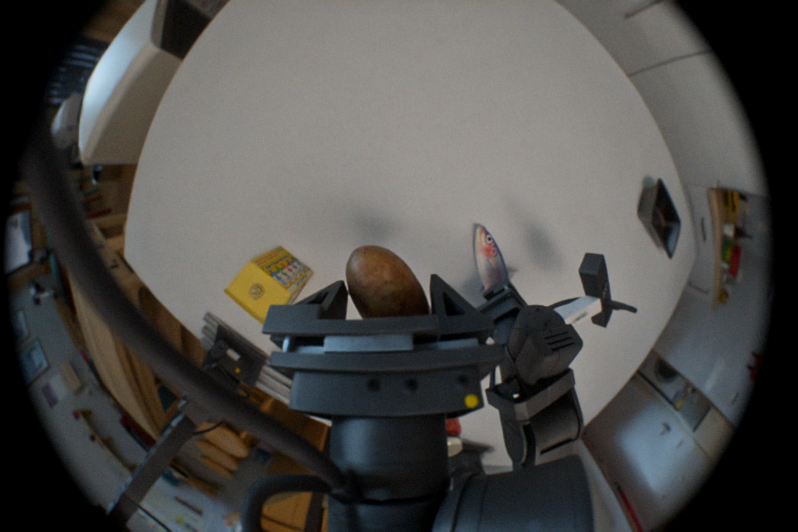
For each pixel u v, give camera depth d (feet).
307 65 0.955
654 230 0.972
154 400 2.328
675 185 1.008
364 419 0.246
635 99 0.843
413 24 0.872
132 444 2.318
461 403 0.239
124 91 0.681
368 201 1.183
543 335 0.562
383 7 0.828
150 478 0.297
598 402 1.763
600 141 1.016
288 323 0.328
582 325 1.404
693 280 1.902
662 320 1.455
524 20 0.790
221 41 0.828
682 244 1.176
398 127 1.073
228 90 0.968
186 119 0.997
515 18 0.794
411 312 0.452
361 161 1.125
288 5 0.784
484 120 1.046
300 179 1.149
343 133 1.082
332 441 0.253
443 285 0.460
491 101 1.010
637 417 3.501
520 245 1.236
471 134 1.073
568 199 1.148
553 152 1.072
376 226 1.219
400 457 0.208
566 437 0.435
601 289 0.600
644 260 1.245
